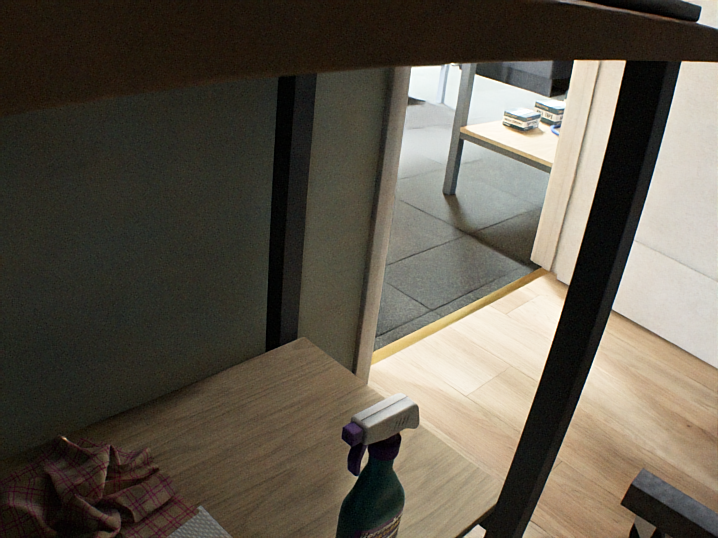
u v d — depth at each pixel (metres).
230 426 0.869
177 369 1.020
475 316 1.742
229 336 1.073
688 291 1.622
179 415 0.875
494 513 0.774
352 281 1.246
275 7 0.172
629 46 0.342
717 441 1.336
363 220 1.191
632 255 1.739
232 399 0.920
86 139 0.748
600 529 1.099
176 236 0.911
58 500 0.706
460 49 0.237
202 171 0.895
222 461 0.808
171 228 0.899
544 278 1.983
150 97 0.786
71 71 0.140
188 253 0.940
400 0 0.204
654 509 0.987
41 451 0.773
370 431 0.576
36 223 0.745
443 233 2.201
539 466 0.699
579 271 0.599
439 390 1.443
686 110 1.512
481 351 1.596
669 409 1.438
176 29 0.154
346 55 0.199
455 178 2.508
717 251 1.540
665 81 0.486
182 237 0.919
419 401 1.403
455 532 0.740
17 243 0.736
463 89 2.331
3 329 0.766
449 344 1.611
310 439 0.864
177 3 0.151
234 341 1.087
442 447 0.874
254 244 1.026
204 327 1.024
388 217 1.220
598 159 1.749
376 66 0.211
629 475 1.231
